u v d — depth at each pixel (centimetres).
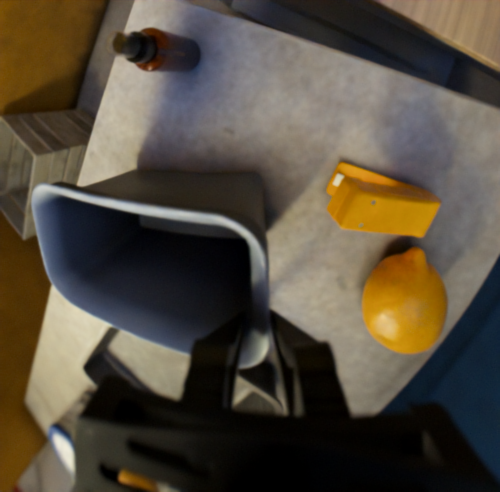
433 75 64.7
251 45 27.1
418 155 17.4
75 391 26.8
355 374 13.0
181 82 29.9
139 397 5.2
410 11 20.5
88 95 146.8
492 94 60.4
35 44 115.1
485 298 31.8
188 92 29.3
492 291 31.3
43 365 31.7
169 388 20.3
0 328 50.3
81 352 28.2
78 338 29.1
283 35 25.8
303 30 88.9
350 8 73.9
